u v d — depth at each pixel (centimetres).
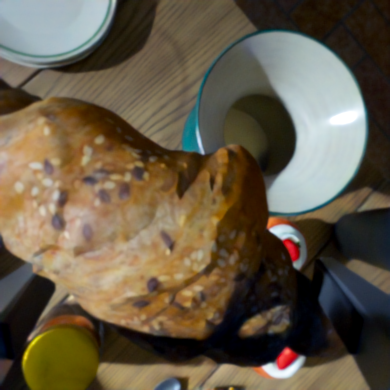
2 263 41.0
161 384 44.6
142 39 44.6
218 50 46.7
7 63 41.2
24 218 8.8
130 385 44.1
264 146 47.4
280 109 42.7
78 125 8.6
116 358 43.7
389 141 141.4
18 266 41.3
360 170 51.3
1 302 9.4
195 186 9.0
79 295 9.6
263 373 42.5
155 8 45.0
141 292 8.6
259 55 31.9
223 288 9.2
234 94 33.5
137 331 9.7
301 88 34.5
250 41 30.5
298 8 132.8
